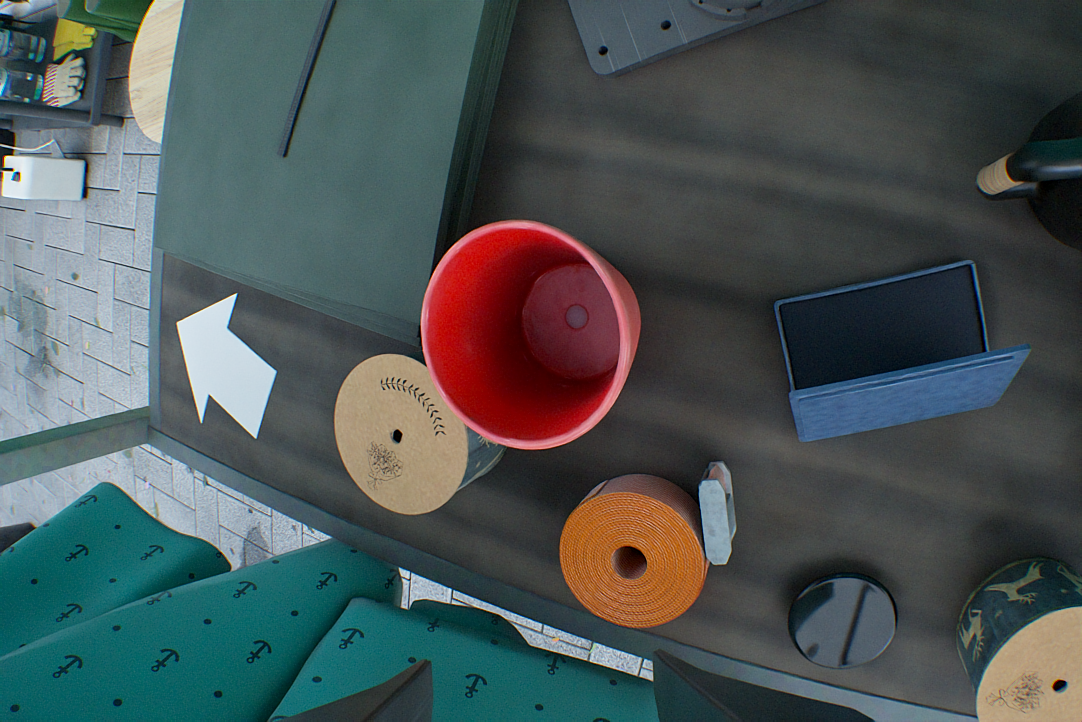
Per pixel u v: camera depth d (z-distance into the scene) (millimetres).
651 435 372
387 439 359
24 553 345
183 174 435
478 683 364
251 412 491
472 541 429
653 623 351
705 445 361
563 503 399
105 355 1679
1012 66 266
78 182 1580
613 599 358
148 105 839
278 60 386
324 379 457
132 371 1628
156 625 329
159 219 453
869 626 323
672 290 355
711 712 108
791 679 358
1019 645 246
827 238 320
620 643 398
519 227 281
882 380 251
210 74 413
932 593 321
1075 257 269
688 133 338
